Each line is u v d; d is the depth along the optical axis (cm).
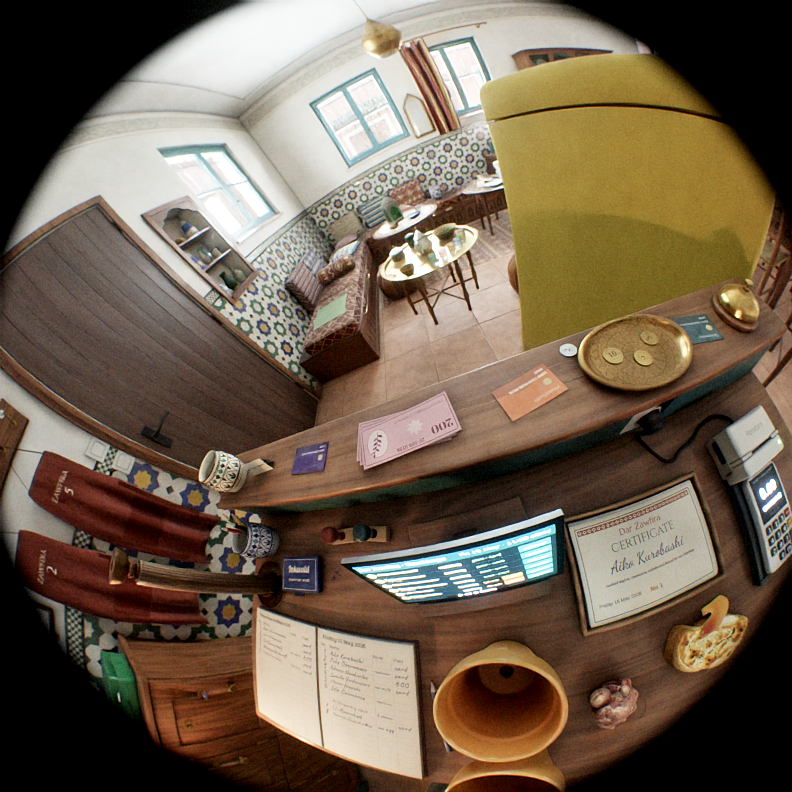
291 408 166.1
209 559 77.3
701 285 30.8
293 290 202.7
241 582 36.1
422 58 125.6
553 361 29.1
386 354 192.4
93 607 23.0
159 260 86.4
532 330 111.7
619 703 8.1
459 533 32.7
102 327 57.9
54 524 24.7
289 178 246.2
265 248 183.8
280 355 170.9
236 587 34.7
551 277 78.0
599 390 24.2
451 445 29.8
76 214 34.2
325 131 203.1
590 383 25.1
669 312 23.1
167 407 84.2
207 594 68.2
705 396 23.7
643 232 37.4
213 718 21.5
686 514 18.8
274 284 185.6
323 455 38.9
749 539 10.2
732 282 17.4
